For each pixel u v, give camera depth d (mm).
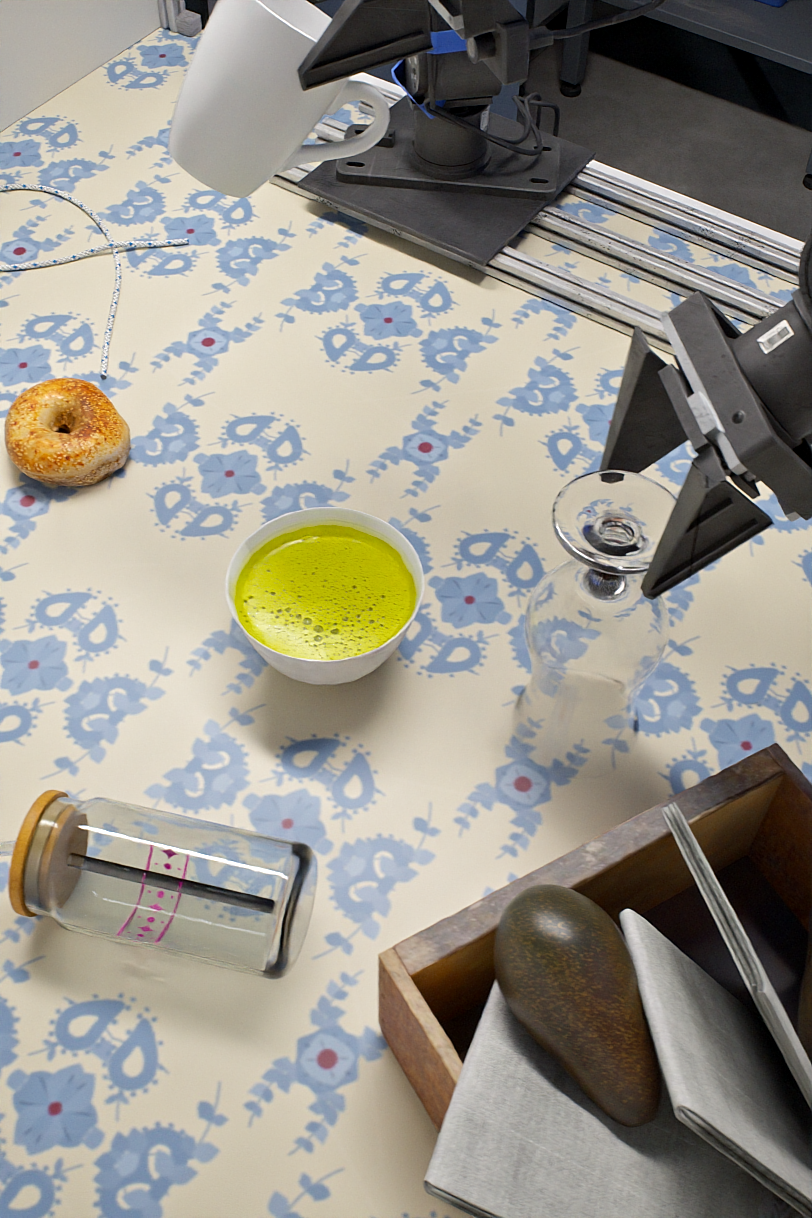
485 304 1080
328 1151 677
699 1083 557
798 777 701
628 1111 584
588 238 1105
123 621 879
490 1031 618
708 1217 572
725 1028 634
